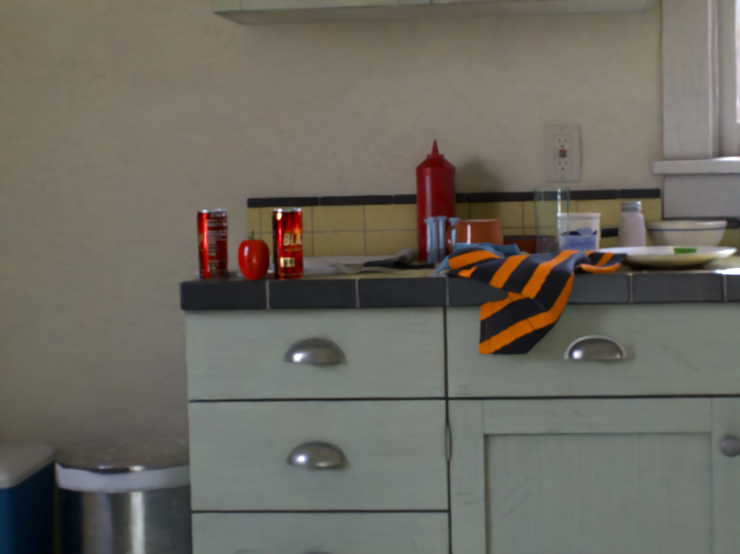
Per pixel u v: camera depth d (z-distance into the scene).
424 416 2.908
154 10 3.554
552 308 2.817
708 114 3.420
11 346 3.638
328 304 2.891
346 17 3.407
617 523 2.891
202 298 2.915
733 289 2.812
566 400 2.879
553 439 2.894
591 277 2.837
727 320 2.839
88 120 3.586
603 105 3.462
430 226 3.257
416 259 3.450
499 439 2.904
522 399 2.890
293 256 2.939
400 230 3.512
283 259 2.939
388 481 2.923
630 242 3.246
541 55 3.469
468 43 3.485
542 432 2.887
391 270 3.105
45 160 3.602
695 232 3.259
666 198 3.443
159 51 3.558
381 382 2.913
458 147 3.501
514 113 3.484
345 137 3.526
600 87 3.460
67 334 3.622
